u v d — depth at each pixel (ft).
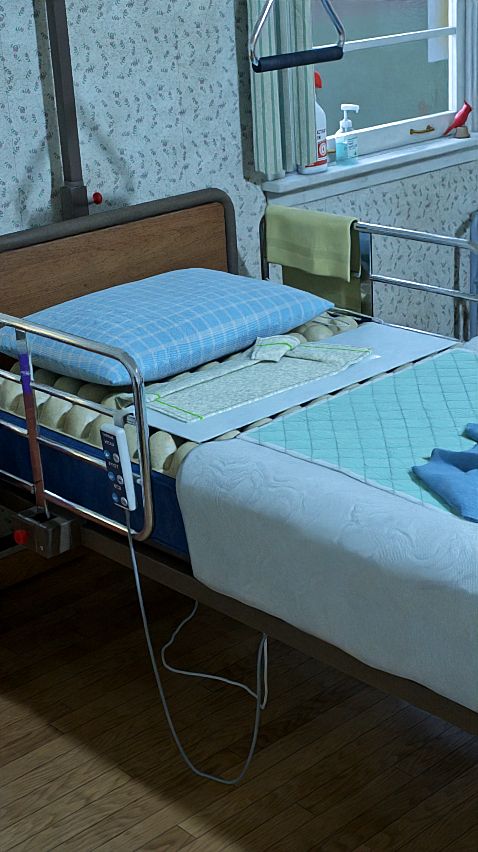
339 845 7.826
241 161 11.901
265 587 7.560
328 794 8.285
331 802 8.209
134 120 10.997
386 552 6.730
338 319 10.326
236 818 8.116
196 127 11.461
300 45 11.673
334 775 8.463
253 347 9.566
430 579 6.533
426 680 6.771
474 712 6.619
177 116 11.293
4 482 9.711
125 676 9.723
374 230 10.383
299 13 11.578
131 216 10.656
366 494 7.139
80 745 8.936
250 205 12.095
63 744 8.958
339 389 8.944
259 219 12.210
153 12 10.882
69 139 10.254
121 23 10.693
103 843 7.968
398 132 13.402
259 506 7.383
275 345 9.404
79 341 7.990
